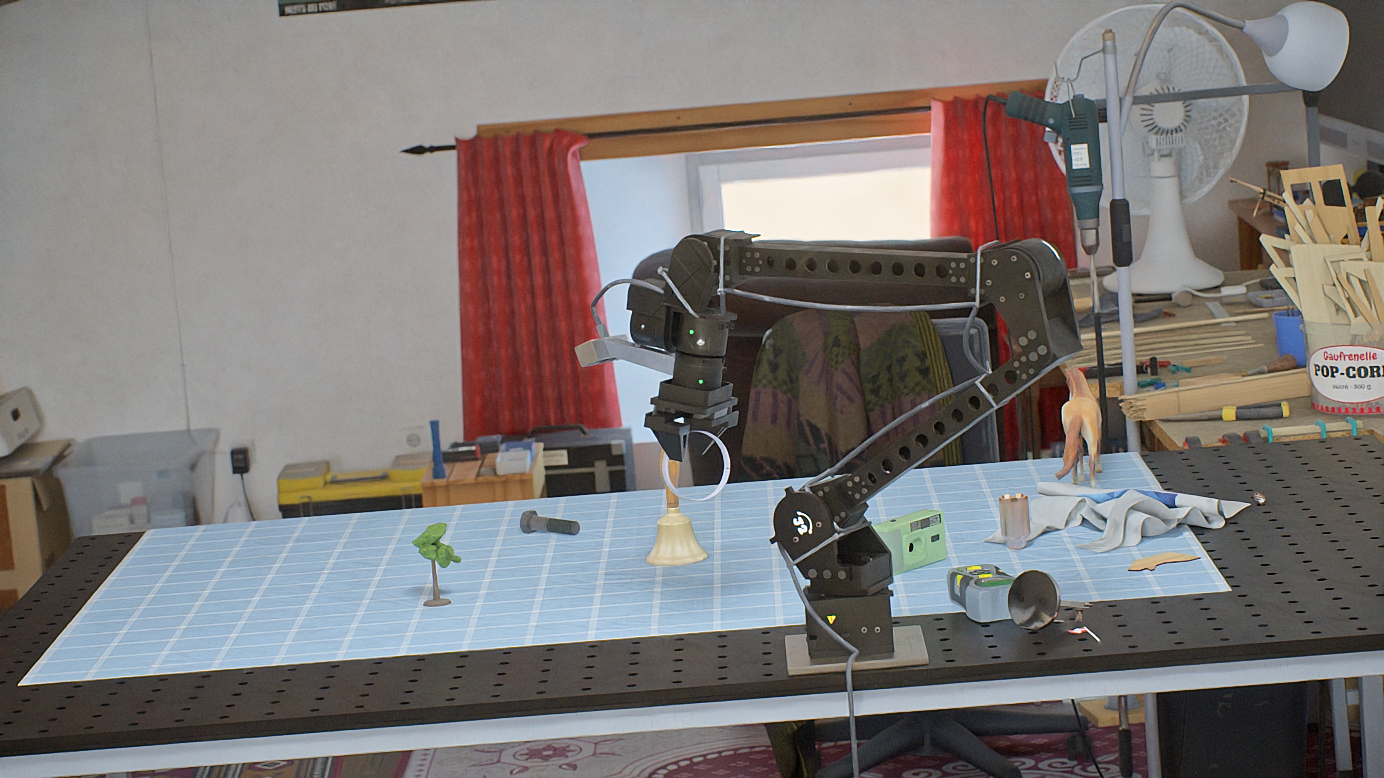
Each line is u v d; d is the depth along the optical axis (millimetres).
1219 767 5832
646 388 9238
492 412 8967
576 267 8847
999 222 8811
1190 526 4424
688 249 3849
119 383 9032
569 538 4672
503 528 4781
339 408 9034
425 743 3819
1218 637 3819
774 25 8860
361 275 8978
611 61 8880
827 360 5870
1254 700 5800
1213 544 4301
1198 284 6871
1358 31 8072
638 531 4681
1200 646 3785
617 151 8895
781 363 5935
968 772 6330
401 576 4513
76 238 8972
